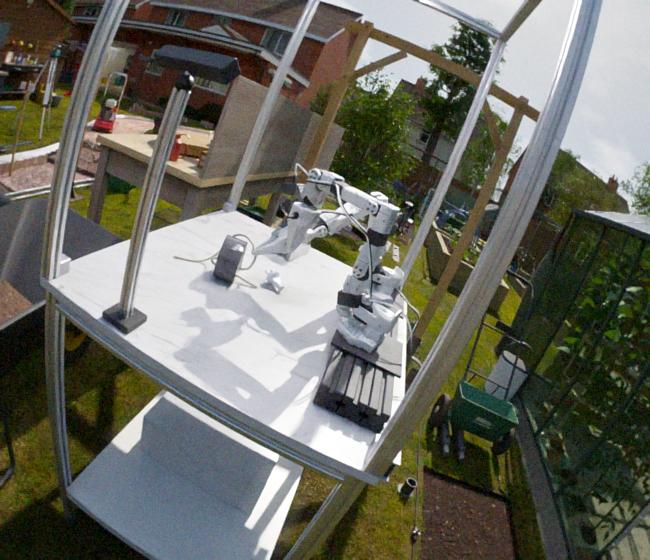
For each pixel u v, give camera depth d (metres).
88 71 0.441
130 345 0.552
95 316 0.558
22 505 0.799
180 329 0.643
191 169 1.624
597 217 2.487
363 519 1.457
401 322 1.111
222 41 10.868
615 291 2.554
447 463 2.004
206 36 10.885
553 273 3.188
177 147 1.611
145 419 1.005
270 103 1.217
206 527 0.929
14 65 5.067
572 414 2.301
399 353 0.807
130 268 0.554
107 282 0.655
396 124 5.631
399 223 8.143
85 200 2.989
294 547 0.659
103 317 0.563
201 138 2.135
